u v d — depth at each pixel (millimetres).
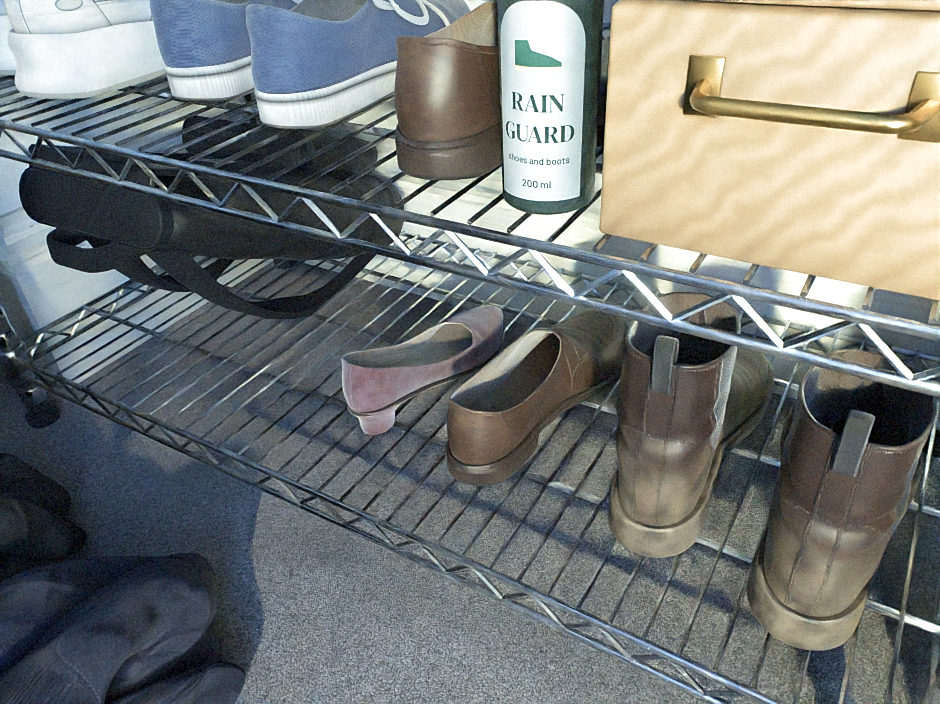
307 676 608
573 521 722
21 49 585
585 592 533
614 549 692
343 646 627
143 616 507
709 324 537
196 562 600
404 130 423
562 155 369
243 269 1137
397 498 759
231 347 996
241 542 724
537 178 377
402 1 557
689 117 318
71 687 451
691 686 504
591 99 362
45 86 593
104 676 466
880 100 279
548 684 591
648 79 319
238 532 735
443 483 772
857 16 271
